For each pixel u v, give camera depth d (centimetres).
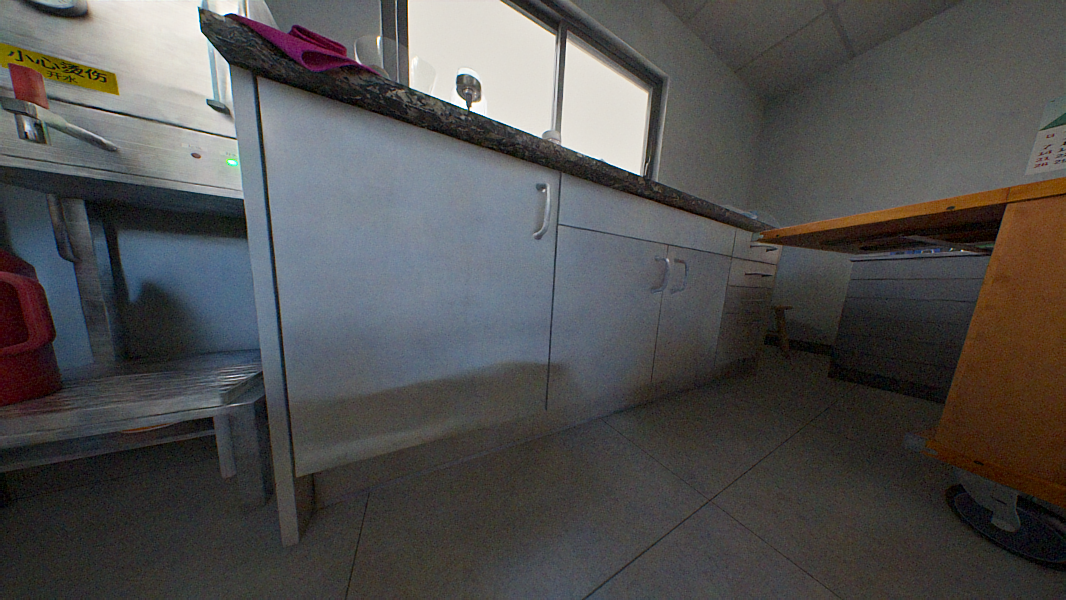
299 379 34.5
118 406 34.0
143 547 36.0
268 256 31.1
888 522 44.2
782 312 156.0
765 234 72.3
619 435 67.5
